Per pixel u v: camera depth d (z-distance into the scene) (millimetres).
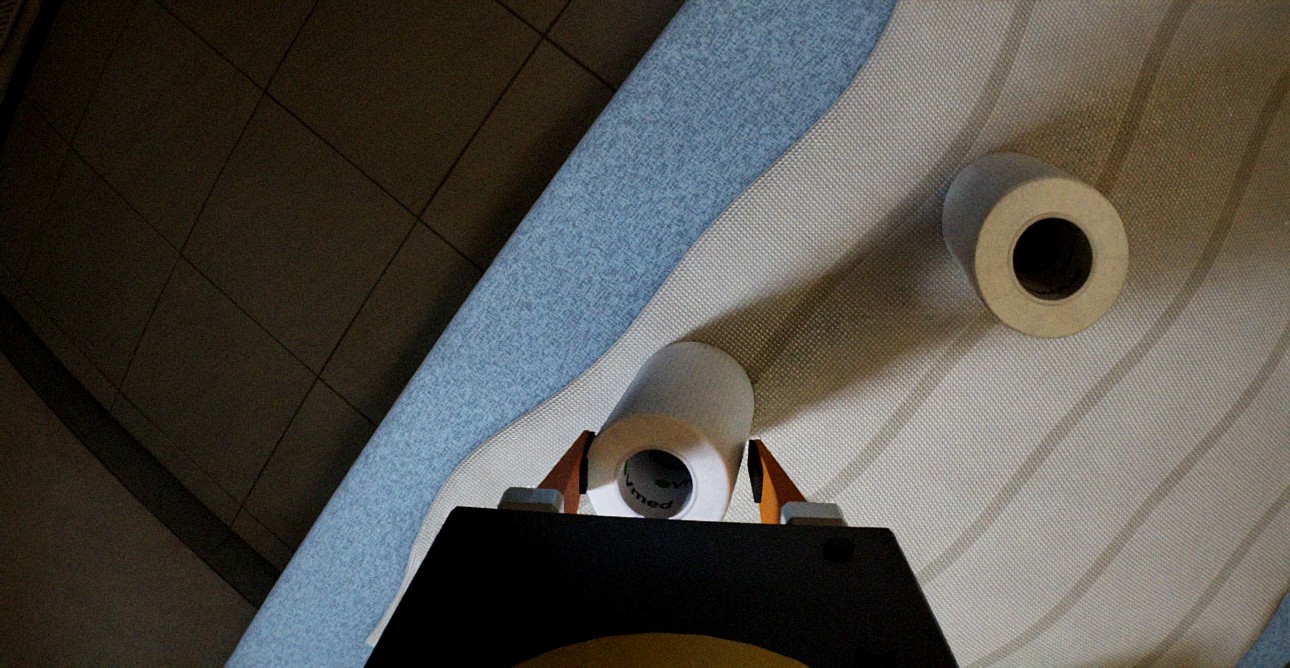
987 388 328
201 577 1418
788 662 121
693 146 326
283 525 1507
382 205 1305
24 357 1455
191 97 1317
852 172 316
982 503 342
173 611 1327
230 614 1403
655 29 1163
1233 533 324
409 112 1258
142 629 1259
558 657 120
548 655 122
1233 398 310
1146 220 299
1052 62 292
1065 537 339
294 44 1261
